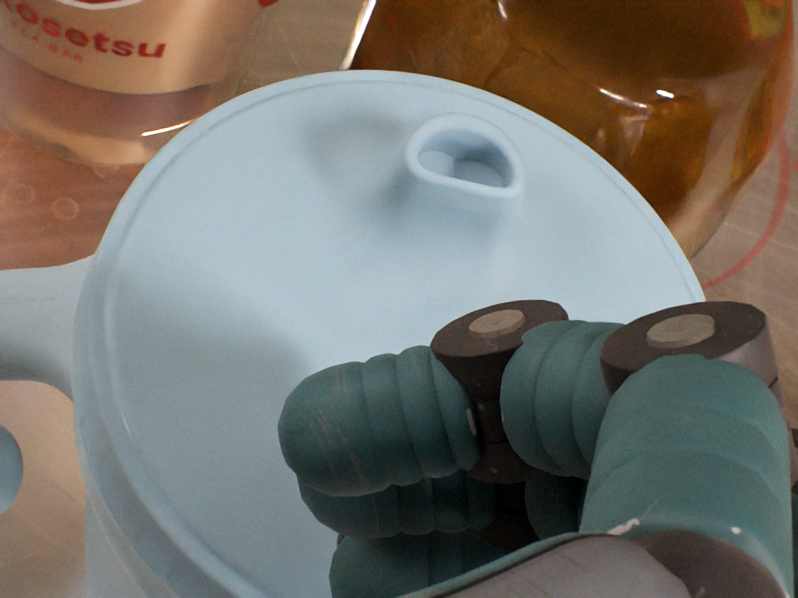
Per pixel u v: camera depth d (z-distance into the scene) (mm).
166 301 210
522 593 100
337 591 185
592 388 142
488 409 152
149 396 204
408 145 214
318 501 172
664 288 231
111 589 246
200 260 214
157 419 203
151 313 209
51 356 221
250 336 211
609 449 126
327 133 228
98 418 203
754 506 114
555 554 103
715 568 105
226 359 209
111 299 209
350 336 215
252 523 200
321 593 198
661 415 125
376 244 219
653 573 101
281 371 210
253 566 198
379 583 181
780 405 139
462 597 101
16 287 228
